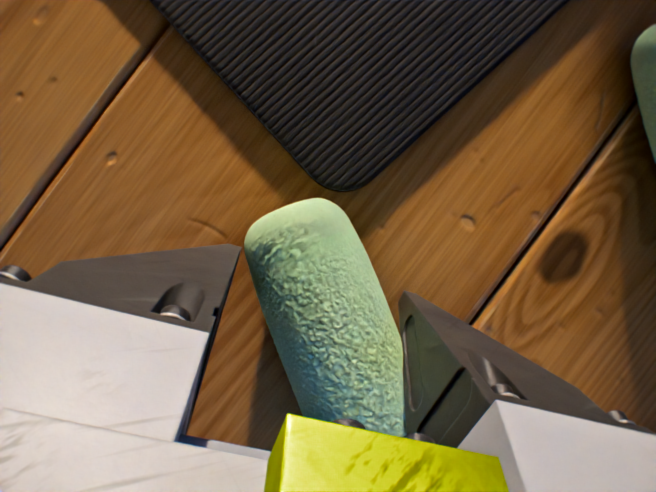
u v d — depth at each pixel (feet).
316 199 0.445
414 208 0.523
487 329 0.526
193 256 0.384
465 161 0.523
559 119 0.524
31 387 0.194
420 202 0.523
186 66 0.516
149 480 0.176
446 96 0.508
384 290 0.523
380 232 0.522
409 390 0.406
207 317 0.279
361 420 0.407
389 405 0.413
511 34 0.508
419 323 0.422
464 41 0.507
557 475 0.244
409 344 0.439
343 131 0.506
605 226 0.527
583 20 0.523
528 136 0.524
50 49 0.512
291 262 0.408
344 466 0.170
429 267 0.524
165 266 0.341
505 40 0.508
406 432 0.417
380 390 0.411
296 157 0.506
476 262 0.525
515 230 0.525
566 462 0.254
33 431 0.177
